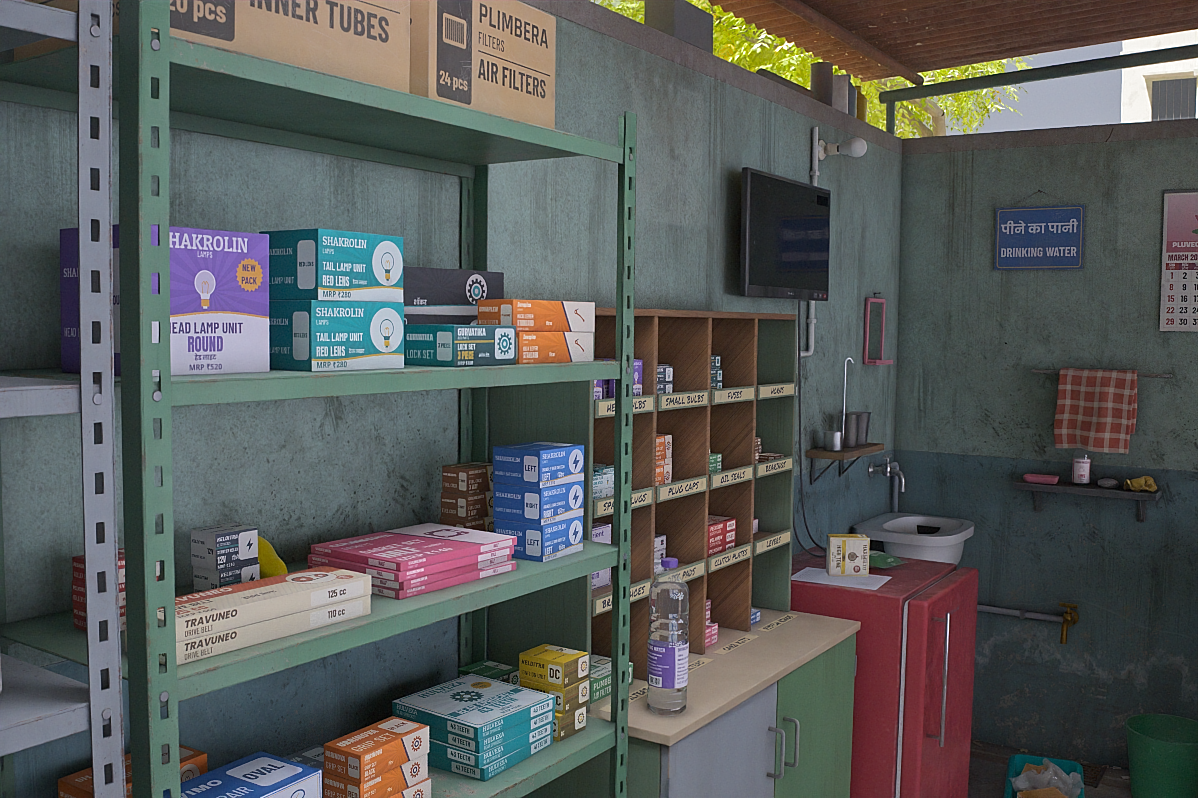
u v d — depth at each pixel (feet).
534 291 7.457
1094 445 12.035
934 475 13.378
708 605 8.756
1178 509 11.881
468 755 5.606
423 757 5.270
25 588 4.610
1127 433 11.929
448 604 5.086
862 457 12.748
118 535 4.969
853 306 12.284
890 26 11.429
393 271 4.963
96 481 3.692
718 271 9.611
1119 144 12.026
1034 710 12.838
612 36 8.082
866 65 12.895
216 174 5.314
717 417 8.703
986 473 13.028
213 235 4.259
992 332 12.909
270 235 4.714
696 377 7.944
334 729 6.129
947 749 9.620
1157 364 11.931
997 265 12.808
